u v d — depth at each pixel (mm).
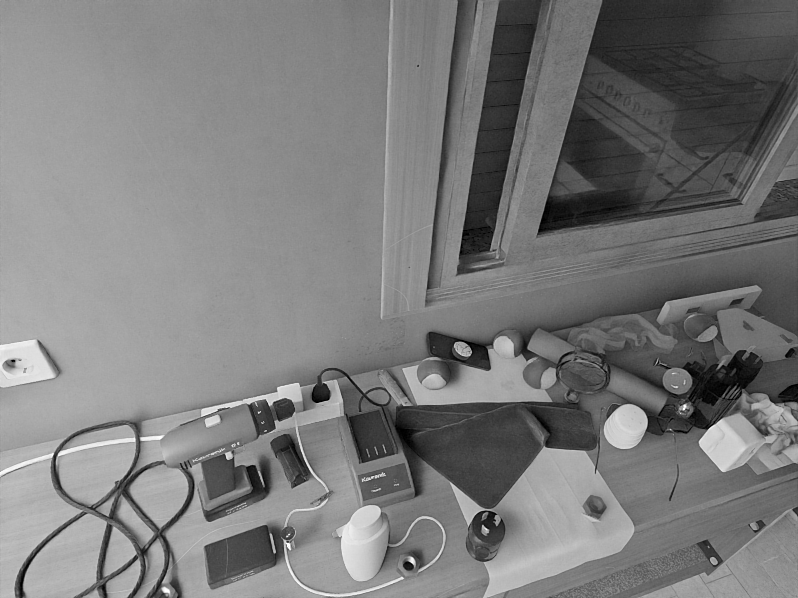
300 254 836
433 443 913
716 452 904
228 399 1014
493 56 880
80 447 886
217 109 649
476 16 667
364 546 662
